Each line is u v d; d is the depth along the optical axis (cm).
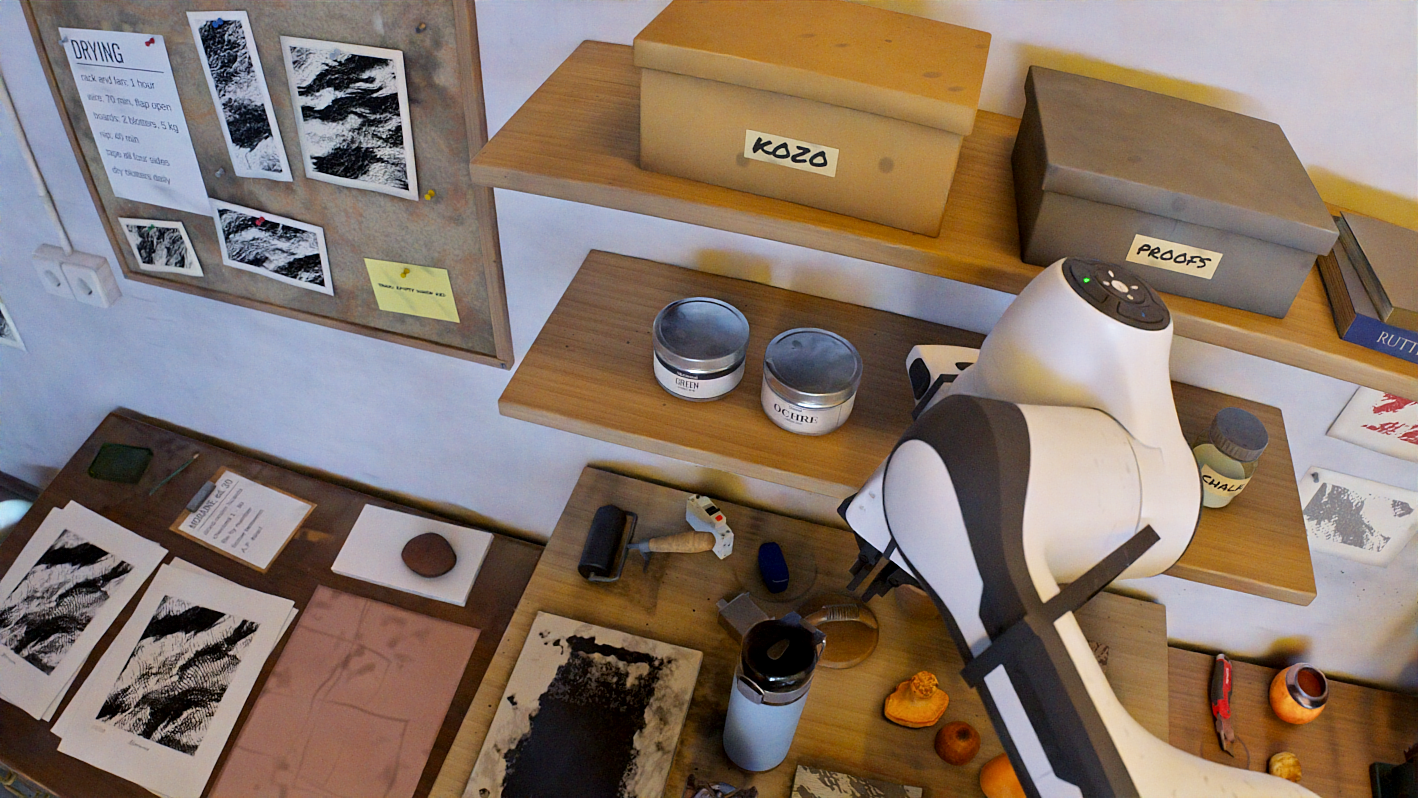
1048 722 37.0
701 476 133.9
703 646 116.5
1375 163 73.1
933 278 98.8
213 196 119.1
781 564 119.7
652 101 67.4
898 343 99.7
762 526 130.1
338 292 125.9
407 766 126.1
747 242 102.6
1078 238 63.4
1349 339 62.1
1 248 147.2
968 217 69.8
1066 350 47.6
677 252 106.4
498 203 108.4
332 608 143.6
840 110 62.9
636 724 106.4
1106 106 66.5
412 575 148.2
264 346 142.8
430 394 138.6
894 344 99.5
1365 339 61.6
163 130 112.4
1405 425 91.0
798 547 127.8
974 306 99.7
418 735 129.6
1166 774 34.3
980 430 42.5
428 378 136.0
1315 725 118.6
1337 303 64.3
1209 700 122.2
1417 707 119.7
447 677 136.6
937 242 67.2
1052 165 59.4
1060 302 47.3
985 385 53.2
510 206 108.3
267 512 155.7
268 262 124.9
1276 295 62.2
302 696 132.3
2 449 215.0
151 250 130.9
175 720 126.9
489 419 138.7
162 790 118.8
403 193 108.5
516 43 92.2
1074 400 48.8
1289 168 62.6
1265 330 62.5
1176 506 44.5
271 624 140.3
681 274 106.2
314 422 154.1
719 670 114.2
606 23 88.0
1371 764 112.6
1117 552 41.8
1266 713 120.4
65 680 129.1
